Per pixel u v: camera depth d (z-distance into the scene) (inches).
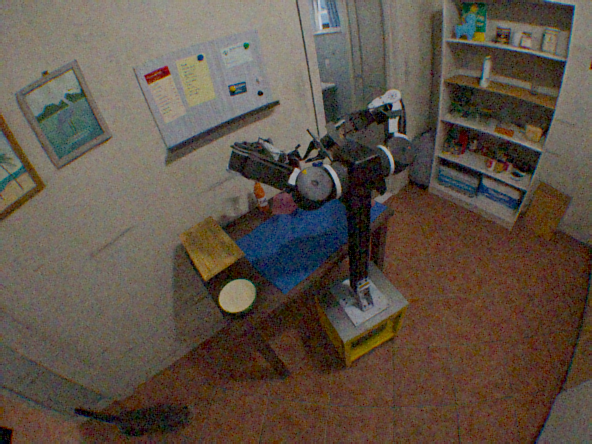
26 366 31.88
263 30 37.85
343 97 120.76
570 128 49.20
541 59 45.98
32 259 28.86
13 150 21.82
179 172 41.25
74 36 21.32
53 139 25.36
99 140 29.77
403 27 58.17
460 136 75.27
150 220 41.36
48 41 19.33
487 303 55.98
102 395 48.05
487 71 52.45
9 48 16.11
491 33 53.28
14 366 29.85
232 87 39.15
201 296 56.96
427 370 48.31
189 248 39.90
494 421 35.57
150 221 41.43
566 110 47.80
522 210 75.81
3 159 21.16
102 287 39.57
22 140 22.46
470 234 74.22
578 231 59.02
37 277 30.24
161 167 38.72
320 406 47.46
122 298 43.32
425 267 69.16
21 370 31.15
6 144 20.80
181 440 43.84
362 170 26.06
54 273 32.28
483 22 49.09
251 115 42.60
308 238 44.82
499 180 69.80
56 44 20.25
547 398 34.14
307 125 54.50
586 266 52.58
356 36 92.70
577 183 54.16
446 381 45.27
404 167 28.77
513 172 64.58
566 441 19.51
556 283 52.92
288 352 58.47
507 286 57.62
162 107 34.10
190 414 41.28
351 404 46.61
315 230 45.96
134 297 45.12
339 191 26.58
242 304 36.54
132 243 40.69
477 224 76.63
